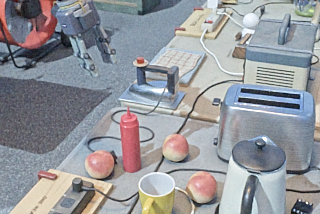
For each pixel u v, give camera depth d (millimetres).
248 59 1449
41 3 3920
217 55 1949
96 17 1049
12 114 2982
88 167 1204
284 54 1397
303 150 1192
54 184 1200
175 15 4655
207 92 1659
